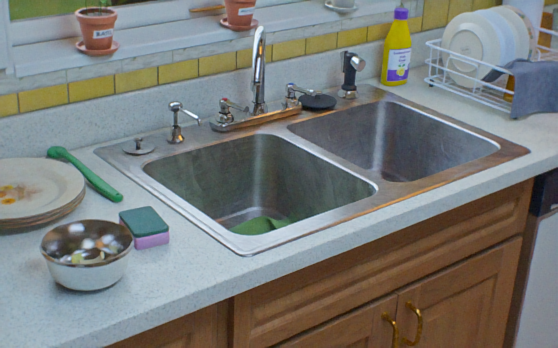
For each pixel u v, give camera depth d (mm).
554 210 2079
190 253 1473
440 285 1897
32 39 1857
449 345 2021
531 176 1910
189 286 1379
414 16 2428
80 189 1589
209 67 2018
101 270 1316
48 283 1369
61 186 1625
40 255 1445
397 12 2246
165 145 1884
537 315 2239
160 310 1332
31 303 1316
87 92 1832
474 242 1924
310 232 1553
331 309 1673
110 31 1799
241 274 1421
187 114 1841
